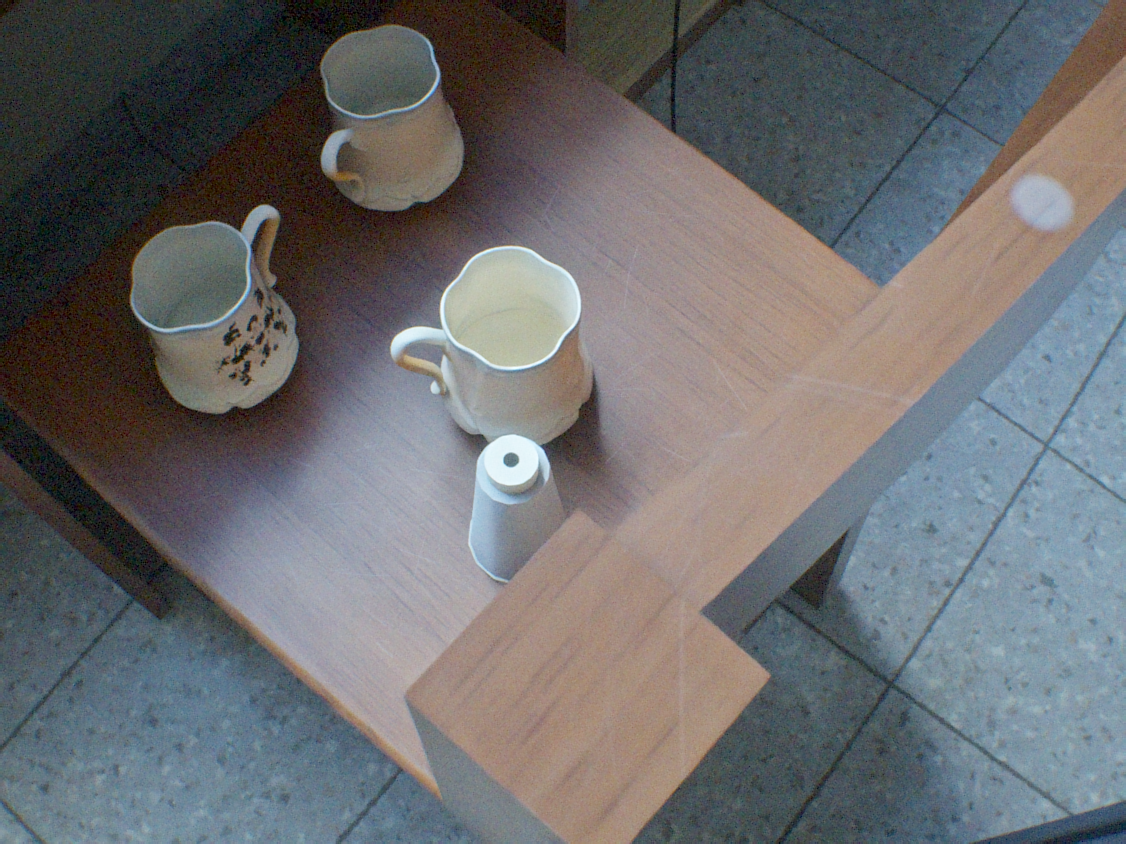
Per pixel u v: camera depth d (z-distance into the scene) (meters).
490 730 0.152
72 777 1.030
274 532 0.654
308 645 0.629
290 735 1.051
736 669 0.157
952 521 1.135
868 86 1.344
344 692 0.620
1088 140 0.195
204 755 1.042
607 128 0.763
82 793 1.025
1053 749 1.046
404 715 0.615
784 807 1.028
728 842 1.016
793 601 1.103
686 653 0.157
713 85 1.340
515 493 0.559
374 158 0.685
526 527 0.582
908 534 1.129
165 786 1.030
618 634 0.157
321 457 0.672
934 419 0.220
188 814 1.020
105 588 1.102
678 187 0.745
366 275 0.719
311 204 0.739
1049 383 1.194
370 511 0.660
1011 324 0.204
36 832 1.009
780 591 0.238
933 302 0.181
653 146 0.758
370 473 0.668
